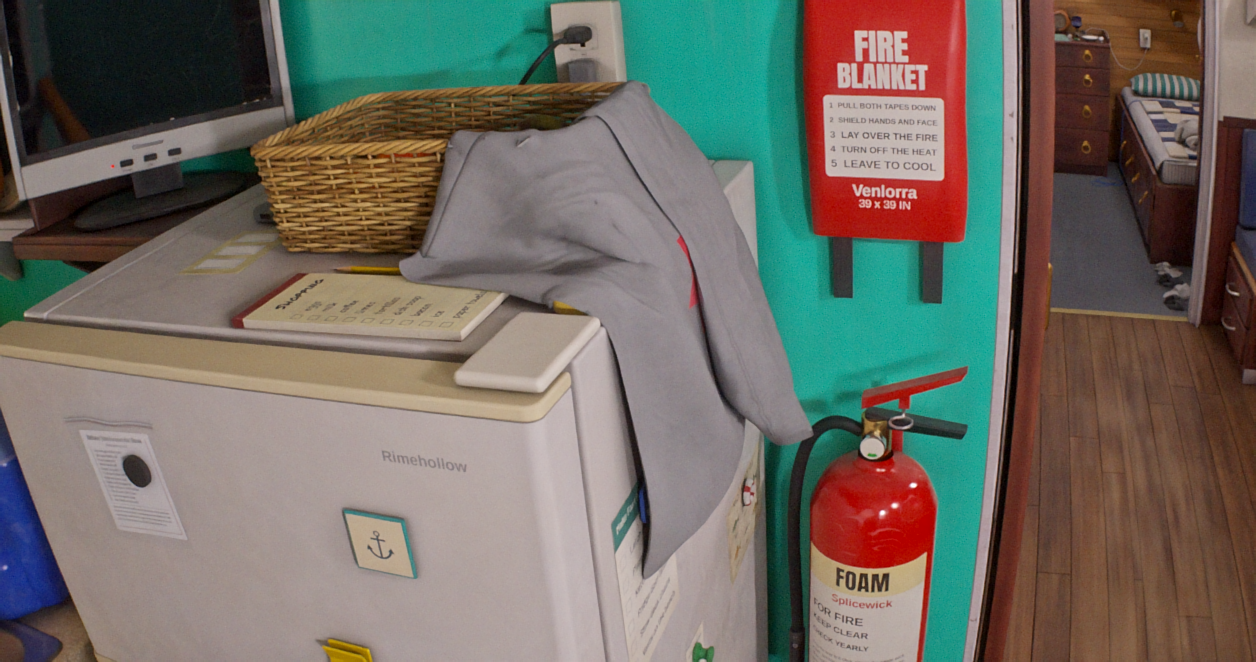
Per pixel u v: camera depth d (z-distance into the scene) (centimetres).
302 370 73.6
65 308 90.8
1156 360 382.3
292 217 95.5
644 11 113.0
